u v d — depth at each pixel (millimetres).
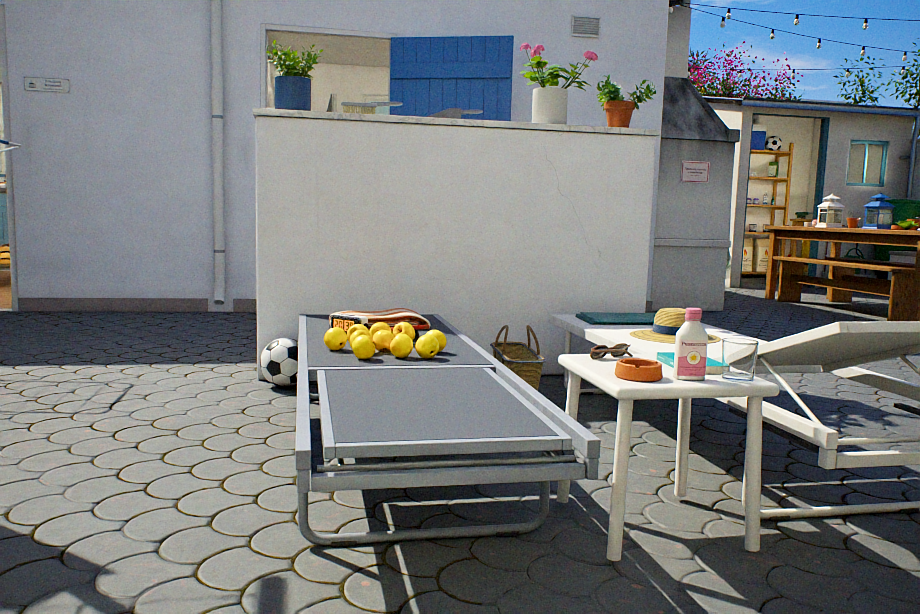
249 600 1528
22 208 5364
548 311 3702
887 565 1766
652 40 6107
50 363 3720
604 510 2051
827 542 1884
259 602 1521
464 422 1668
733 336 3018
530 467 1547
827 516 2051
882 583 1676
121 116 5412
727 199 6494
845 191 9151
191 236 5611
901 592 1638
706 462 2480
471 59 5573
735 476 2353
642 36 6087
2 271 8480
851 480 2344
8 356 3859
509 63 5507
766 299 7754
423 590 1589
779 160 10787
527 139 3570
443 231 3548
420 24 5735
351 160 3423
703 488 2238
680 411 2084
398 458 2434
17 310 5467
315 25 5588
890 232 6121
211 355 4034
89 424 2713
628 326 3218
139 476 2208
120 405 2981
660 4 6082
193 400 3088
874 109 8925
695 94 6578
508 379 2157
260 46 5535
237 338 4579
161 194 5532
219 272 5589
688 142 6357
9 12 5189
